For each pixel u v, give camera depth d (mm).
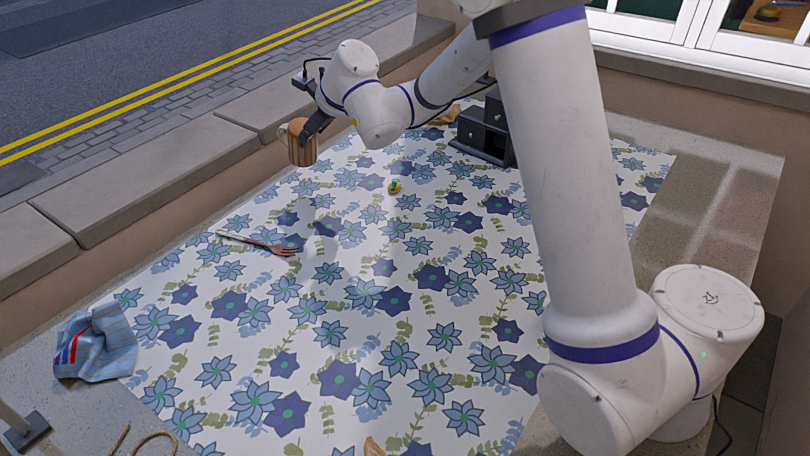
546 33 538
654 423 669
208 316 1116
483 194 1427
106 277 1324
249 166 1586
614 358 635
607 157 594
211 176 1448
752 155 1539
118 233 1303
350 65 1043
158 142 1503
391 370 997
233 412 938
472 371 990
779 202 1861
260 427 914
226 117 1617
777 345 2042
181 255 1270
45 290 1203
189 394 970
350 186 1475
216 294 1165
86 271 1271
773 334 2061
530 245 1261
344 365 1009
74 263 1237
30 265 1128
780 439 1549
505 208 1376
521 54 555
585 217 599
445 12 2241
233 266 1234
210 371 1008
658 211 1349
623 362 635
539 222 638
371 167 1548
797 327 1882
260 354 1035
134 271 1233
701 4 1669
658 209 1355
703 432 884
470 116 1536
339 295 1152
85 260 1257
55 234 1191
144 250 1388
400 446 880
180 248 1290
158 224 1392
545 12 531
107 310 1023
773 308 2117
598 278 623
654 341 647
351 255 1252
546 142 580
